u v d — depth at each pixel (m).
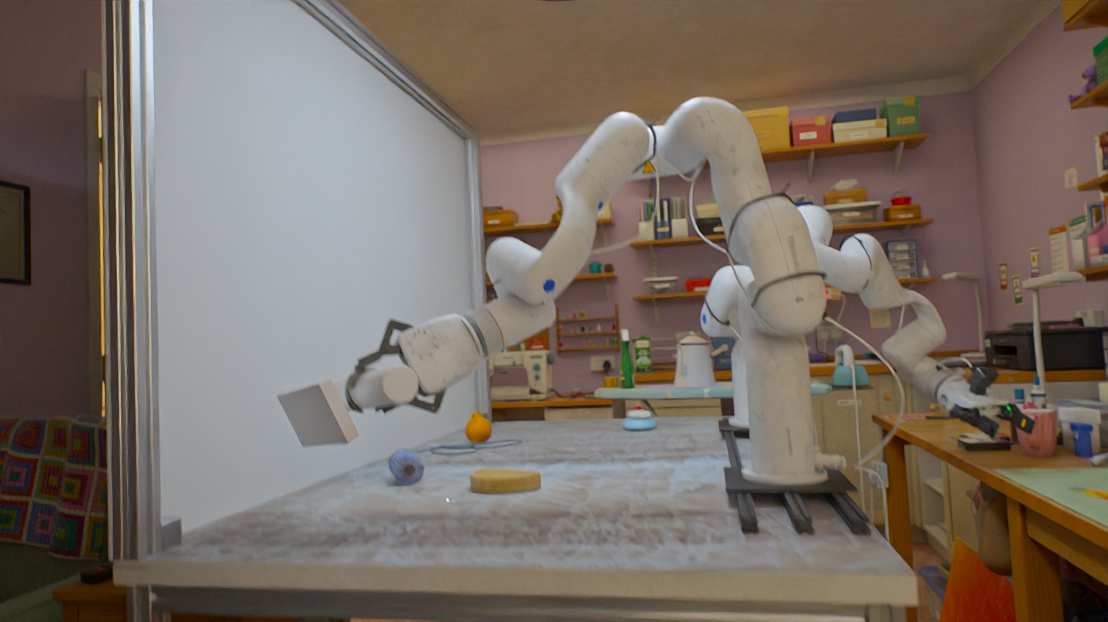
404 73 1.841
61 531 1.712
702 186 4.393
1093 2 2.350
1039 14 3.181
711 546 0.852
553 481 1.304
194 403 1.080
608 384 4.316
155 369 0.955
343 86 1.599
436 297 2.078
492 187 4.692
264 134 1.296
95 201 2.420
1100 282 2.831
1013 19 3.339
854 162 4.204
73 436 1.775
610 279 4.493
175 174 1.069
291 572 0.864
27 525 1.775
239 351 1.191
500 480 1.210
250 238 1.238
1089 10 2.387
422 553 0.881
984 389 1.514
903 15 3.240
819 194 4.240
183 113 1.093
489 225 4.496
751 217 1.030
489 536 0.945
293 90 1.398
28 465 1.802
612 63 3.636
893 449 2.534
